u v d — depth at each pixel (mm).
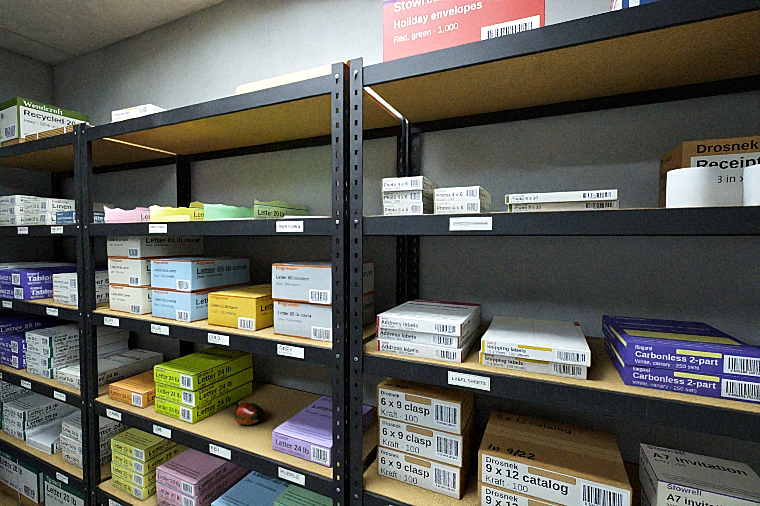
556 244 1165
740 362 663
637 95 1033
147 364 1814
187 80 1858
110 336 1928
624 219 687
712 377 678
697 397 681
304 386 1608
